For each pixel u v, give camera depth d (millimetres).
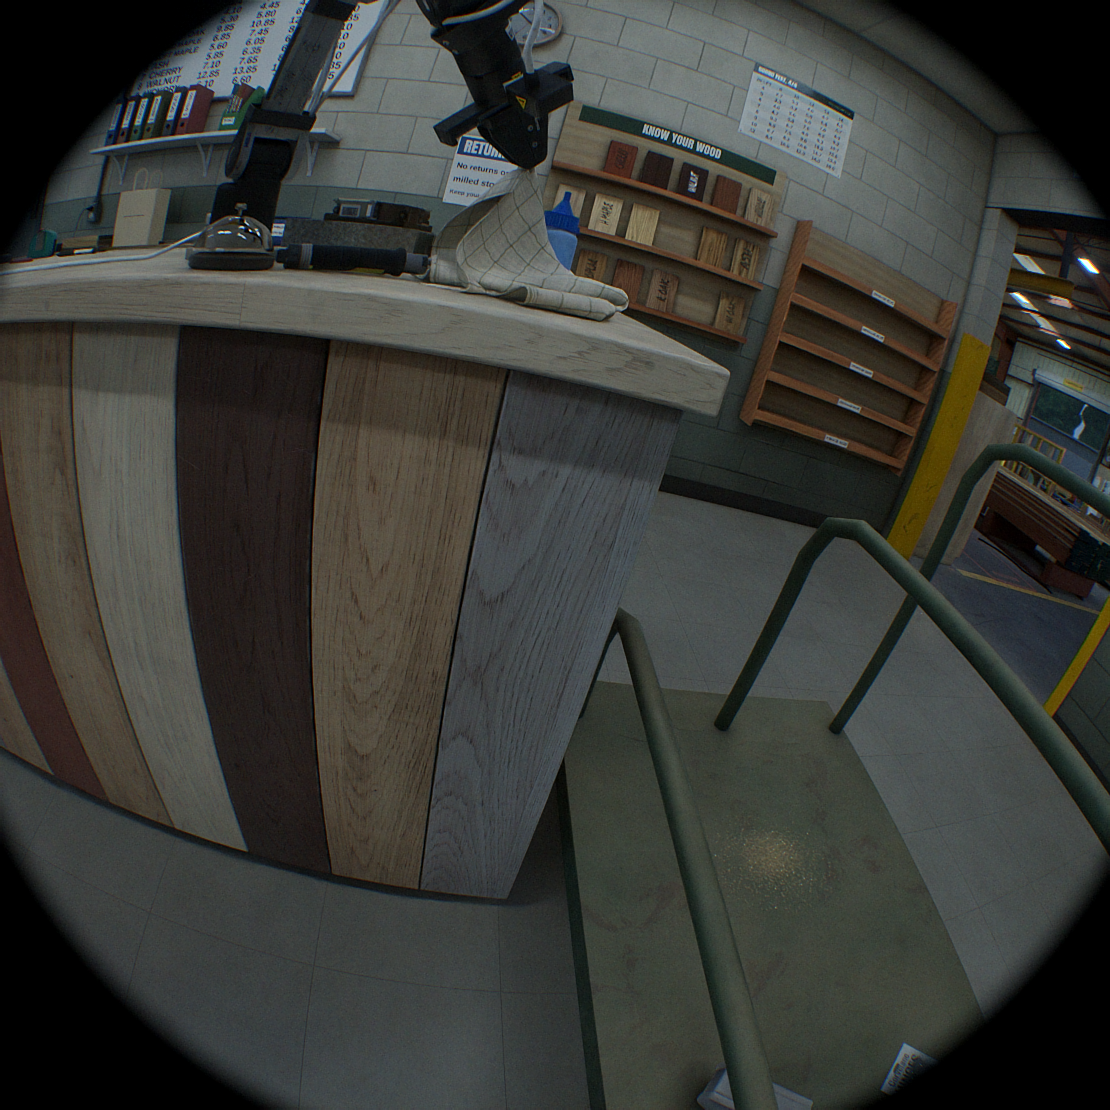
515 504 467
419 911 807
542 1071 580
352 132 1989
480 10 293
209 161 1911
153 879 649
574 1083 566
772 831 833
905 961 588
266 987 578
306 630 510
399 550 478
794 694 1651
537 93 354
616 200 2256
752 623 1991
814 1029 492
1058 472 620
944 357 2721
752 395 2714
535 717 582
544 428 438
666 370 391
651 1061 451
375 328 359
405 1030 596
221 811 650
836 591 2448
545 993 717
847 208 2307
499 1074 562
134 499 427
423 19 1714
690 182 2211
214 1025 475
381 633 517
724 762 969
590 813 807
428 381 412
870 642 2082
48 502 412
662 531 2530
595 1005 519
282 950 650
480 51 334
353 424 422
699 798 878
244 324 344
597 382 392
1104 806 269
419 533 472
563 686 564
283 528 458
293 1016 551
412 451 437
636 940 617
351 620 508
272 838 682
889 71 1859
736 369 2722
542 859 974
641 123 2083
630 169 2168
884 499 3151
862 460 3014
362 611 504
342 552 474
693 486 3014
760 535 2823
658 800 859
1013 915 885
